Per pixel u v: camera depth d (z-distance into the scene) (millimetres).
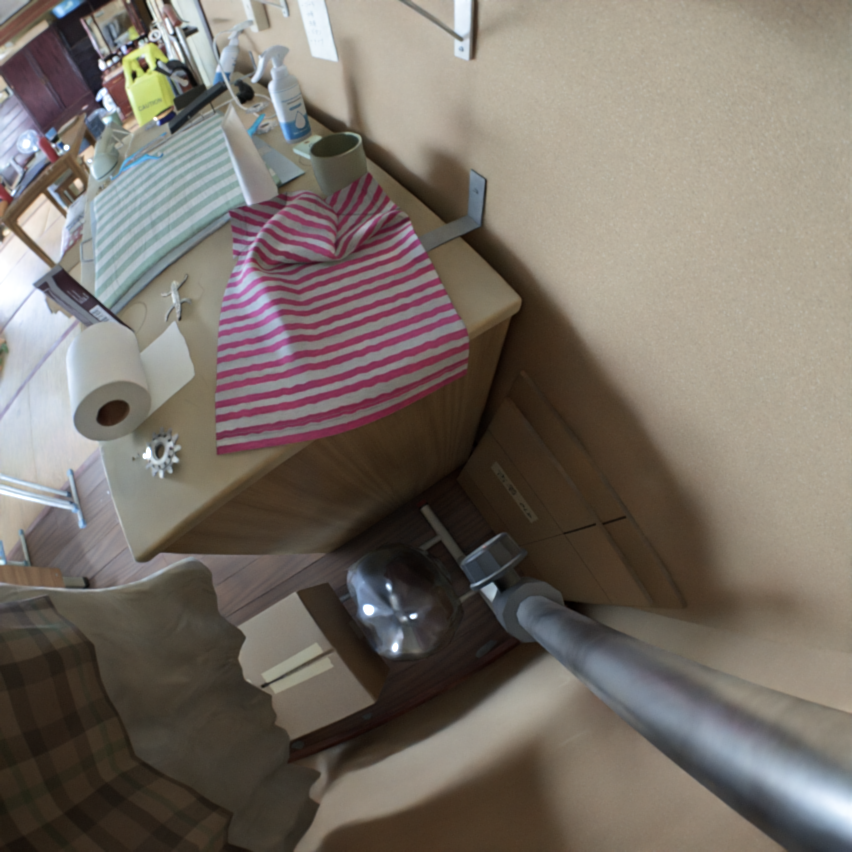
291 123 442
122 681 242
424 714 827
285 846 269
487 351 476
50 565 1057
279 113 421
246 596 1058
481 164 333
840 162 69
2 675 80
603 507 548
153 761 196
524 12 146
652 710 59
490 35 185
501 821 302
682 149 152
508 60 198
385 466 645
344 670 701
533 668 747
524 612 198
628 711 68
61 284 258
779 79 67
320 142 376
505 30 172
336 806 496
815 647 214
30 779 55
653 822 179
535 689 642
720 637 383
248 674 692
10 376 1337
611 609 766
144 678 273
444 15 192
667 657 73
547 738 450
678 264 220
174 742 246
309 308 387
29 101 1421
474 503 1116
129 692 242
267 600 1056
